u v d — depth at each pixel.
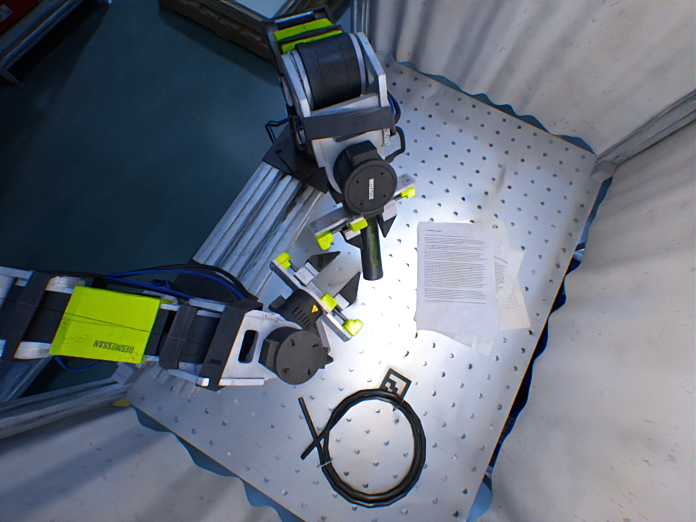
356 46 0.240
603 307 0.564
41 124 1.632
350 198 0.261
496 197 0.762
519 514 0.507
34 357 0.251
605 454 0.425
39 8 1.646
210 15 1.661
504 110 1.683
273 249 0.687
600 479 0.416
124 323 0.272
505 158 0.789
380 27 0.799
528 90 0.754
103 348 0.264
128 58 1.742
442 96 0.834
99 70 1.720
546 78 0.699
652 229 0.558
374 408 0.642
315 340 0.298
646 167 0.669
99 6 1.833
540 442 0.547
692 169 0.546
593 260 0.682
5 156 1.584
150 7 1.835
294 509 0.597
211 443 0.629
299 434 0.629
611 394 0.460
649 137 0.658
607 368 0.495
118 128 1.631
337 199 0.348
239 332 0.289
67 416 0.513
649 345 0.444
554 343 0.652
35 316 0.255
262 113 1.663
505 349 0.674
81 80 1.703
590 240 0.723
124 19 1.811
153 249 1.472
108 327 0.268
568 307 0.666
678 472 0.338
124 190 1.545
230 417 0.635
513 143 0.800
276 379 0.654
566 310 0.656
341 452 0.622
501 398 0.649
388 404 0.644
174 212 1.519
